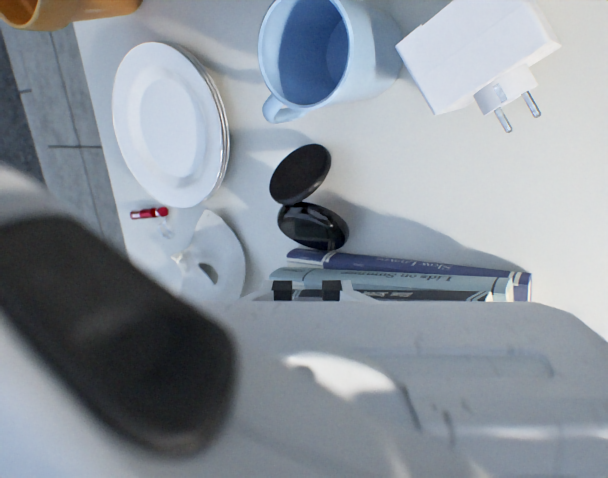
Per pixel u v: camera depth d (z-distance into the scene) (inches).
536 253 13.24
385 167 15.20
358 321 5.69
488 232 13.87
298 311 5.99
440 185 14.27
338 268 16.73
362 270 16.10
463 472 2.26
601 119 11.22
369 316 5.84
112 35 21.35
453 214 14.34
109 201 81.90
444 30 10.01
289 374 2.22
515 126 12.43
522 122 12.29
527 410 3.91
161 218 24.08
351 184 16.23
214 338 2.03
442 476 2.13
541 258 13.20
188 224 22.84
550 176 12.33
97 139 77.35
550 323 5.62
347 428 2.02
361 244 16.87
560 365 4.64
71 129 81.28
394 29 12.73
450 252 14.84
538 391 4.16
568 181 12.11
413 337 5.27
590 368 4.57
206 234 21.70
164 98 19.76
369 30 11.25
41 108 85.17
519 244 13.44
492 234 13.82
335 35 14.41
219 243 21.71
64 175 88.81
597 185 11.75
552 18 11.12
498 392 4.15
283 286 7.93
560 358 4.78
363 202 16.19
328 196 17.02
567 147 11.86
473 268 14.21
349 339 5.22
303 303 6.28
